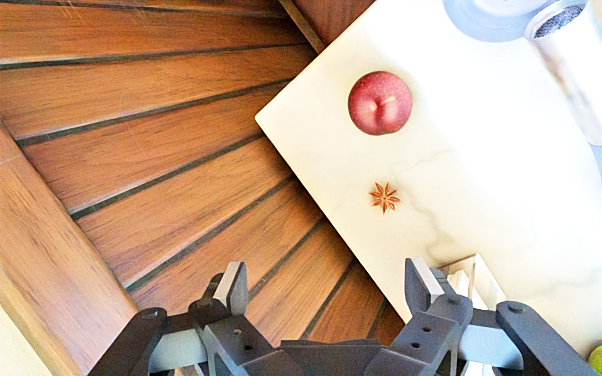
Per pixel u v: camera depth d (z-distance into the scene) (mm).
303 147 466
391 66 395
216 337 121
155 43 458
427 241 437
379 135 390
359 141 434
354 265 510
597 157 291
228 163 440
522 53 345
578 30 232
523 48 343
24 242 243
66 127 325
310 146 461
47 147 305
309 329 399
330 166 458
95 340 242
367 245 470
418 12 369
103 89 371
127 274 297
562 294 393
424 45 376
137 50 431
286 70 659
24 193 258
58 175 299
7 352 229
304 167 473
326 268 465
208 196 394
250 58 596
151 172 361
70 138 322
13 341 233
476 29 305
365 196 451
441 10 361
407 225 441
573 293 389
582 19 230
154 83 423
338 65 417
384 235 457
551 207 373
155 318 142
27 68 328
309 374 112
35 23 356
